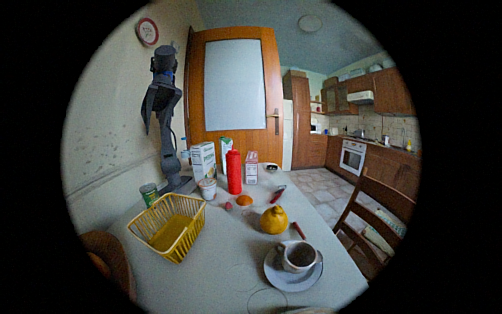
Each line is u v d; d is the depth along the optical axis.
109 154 0.238
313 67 2.063
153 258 0.145
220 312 0.068
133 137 0.364
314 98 2.538
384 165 0.815
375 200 0.943
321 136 2.249
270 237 0.230
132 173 0.356
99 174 0.189
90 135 0.150
